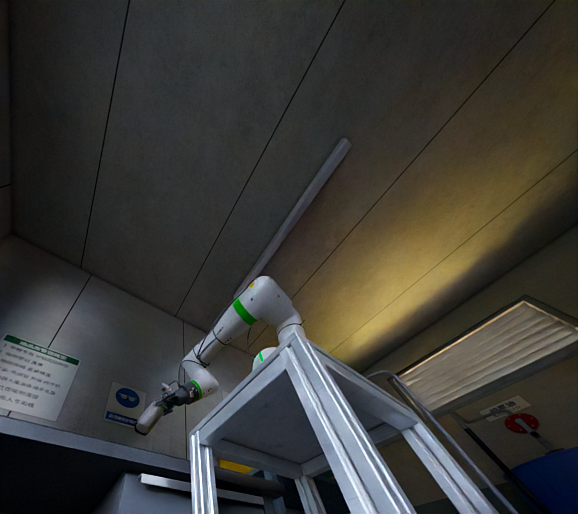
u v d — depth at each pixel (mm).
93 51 1299
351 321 2618
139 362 1796
